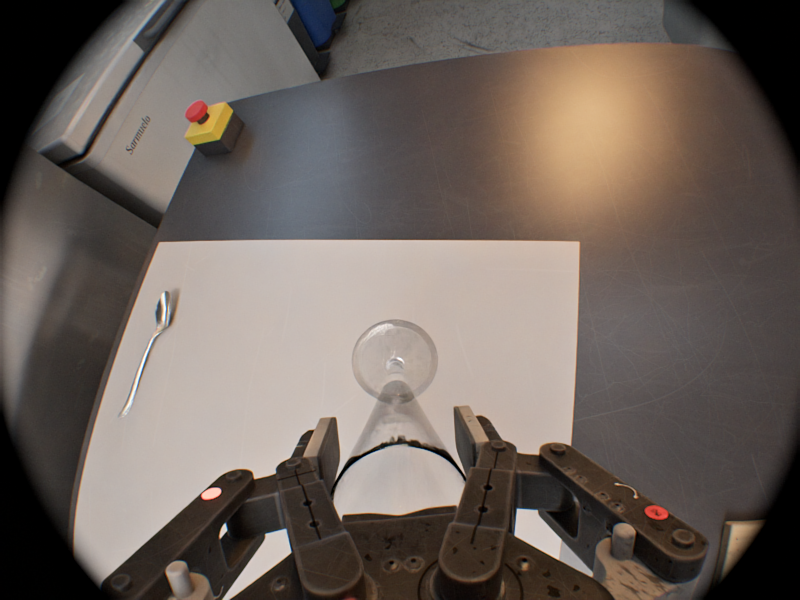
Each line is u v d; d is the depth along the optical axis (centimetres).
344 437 36.9
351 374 39.1
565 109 42.9
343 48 187.3
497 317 36.4
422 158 46.8
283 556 34.4
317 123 56.0
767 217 31.3
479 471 9.9
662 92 39.6
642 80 41.0
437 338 37.6
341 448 36.6
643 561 7.3
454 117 47.7
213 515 9.2
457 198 43.0
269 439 39.4
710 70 38.6
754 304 29.4
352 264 44.1
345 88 57.1
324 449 13.1
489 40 155.5
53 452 54.7
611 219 36.4
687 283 32.0
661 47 41.9
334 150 52.5
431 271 40.5
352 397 38.2
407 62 166.3
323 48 190.8
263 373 42.6
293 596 6.7
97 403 50.5
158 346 49.8
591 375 32.1
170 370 47.5
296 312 44.2
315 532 7.9
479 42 156.9
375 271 42.8
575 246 36.5
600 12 142.9
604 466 29.3
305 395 39.9
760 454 25.4
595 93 42.4
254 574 34.6
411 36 173.3
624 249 35.0
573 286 35.2
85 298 61.2
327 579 6.2
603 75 43.0
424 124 48.9
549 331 34.4
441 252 41.0
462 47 158.9
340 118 54.7
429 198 44.3
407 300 40.2
